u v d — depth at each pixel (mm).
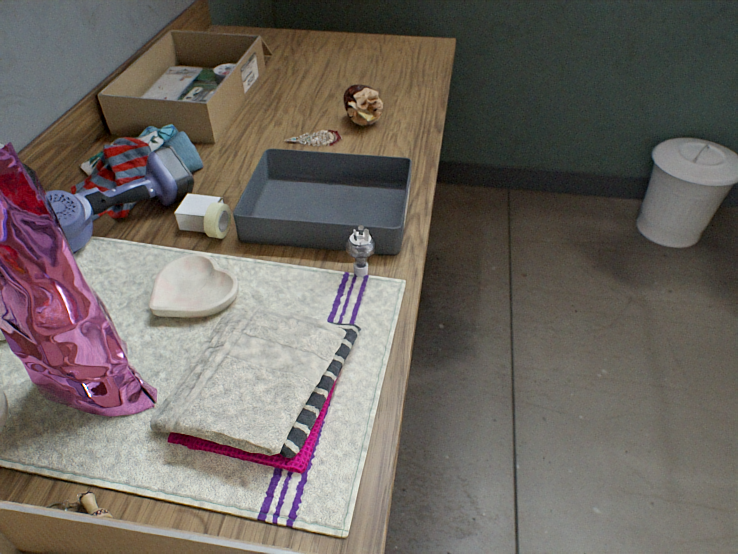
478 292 2025
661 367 1778
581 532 1411
